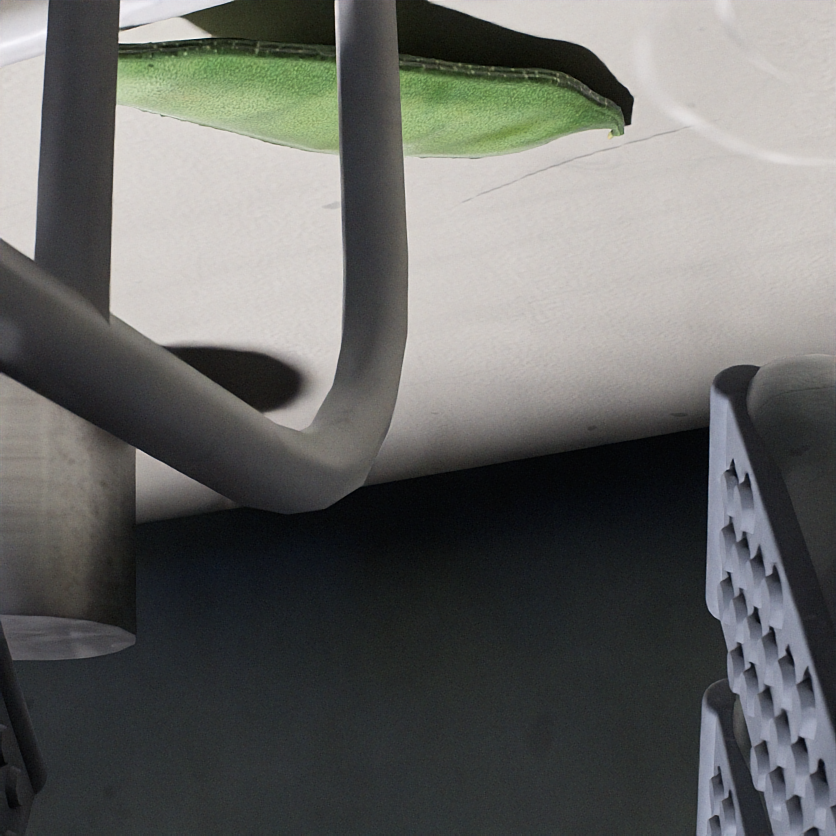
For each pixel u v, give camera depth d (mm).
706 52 217
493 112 217
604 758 415
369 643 450
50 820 475
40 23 186
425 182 251
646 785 409
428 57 216
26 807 116
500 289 291
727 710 114
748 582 93
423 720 437
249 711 459
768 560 90
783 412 95
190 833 455
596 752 416
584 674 423
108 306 76
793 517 89
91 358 74
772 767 92
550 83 213
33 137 230
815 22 210
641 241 275
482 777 426
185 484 393
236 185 248
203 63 191
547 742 422
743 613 98
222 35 208
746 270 288
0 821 108
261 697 458
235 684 463
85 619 298
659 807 406
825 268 289
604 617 425
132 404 78
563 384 340
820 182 256
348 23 123
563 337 315
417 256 276
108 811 468
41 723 485
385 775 437
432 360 323
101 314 76
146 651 477
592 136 239
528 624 433
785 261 285
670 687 413
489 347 318
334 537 463
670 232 272
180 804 459
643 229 270
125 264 273
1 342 69
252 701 459
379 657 447
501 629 436
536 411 355
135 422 80
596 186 255
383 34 122
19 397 305
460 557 446
